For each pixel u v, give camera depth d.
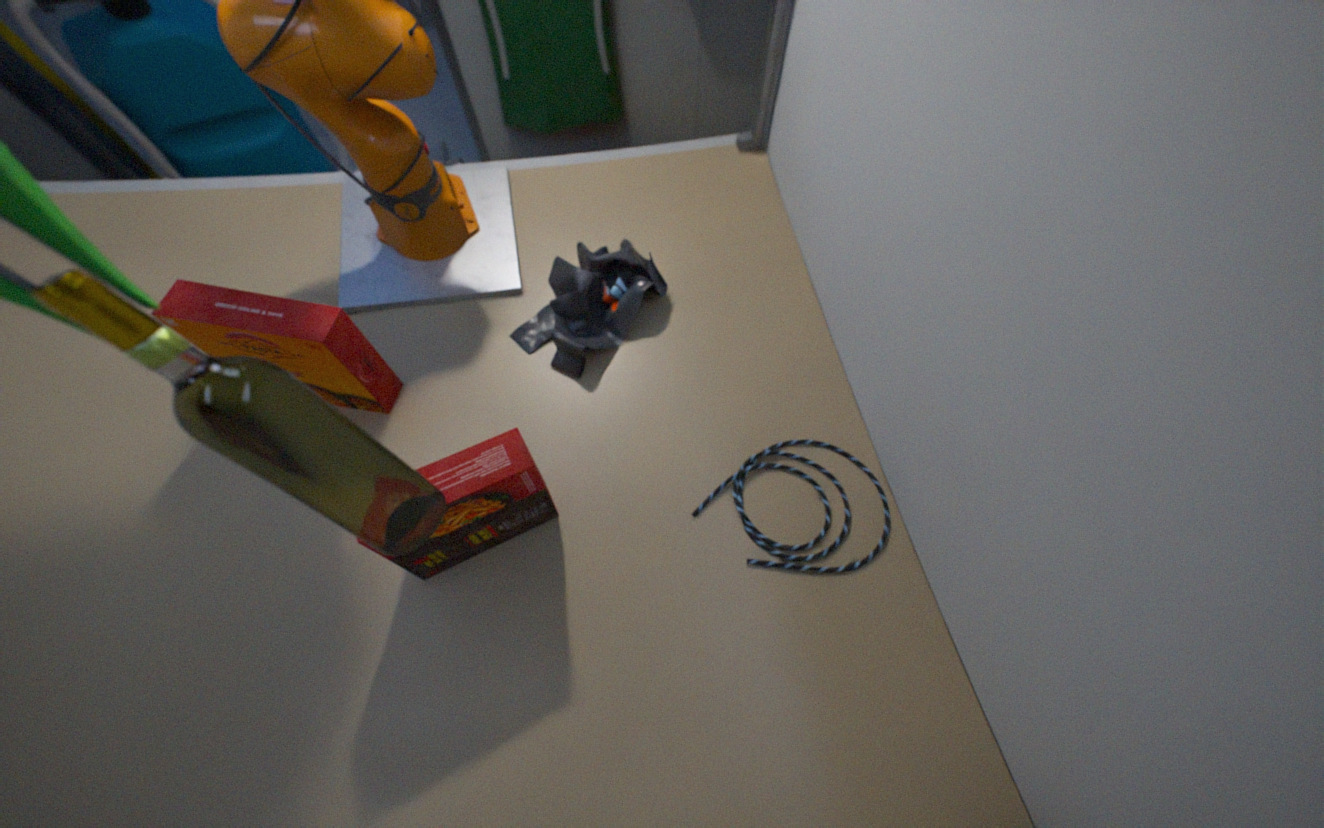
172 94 1.897
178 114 1.936
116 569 0.916
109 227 1.197
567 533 0.935
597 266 1.102
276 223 1.215
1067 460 0.599
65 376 1.055
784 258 1.196
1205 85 0.446
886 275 0.878
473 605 0.886
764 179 1.294
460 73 1.967
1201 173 0.452
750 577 0.906
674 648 0.860
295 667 0.853
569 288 1.073
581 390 1.053
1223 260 0.445
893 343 0.886
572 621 0.876
